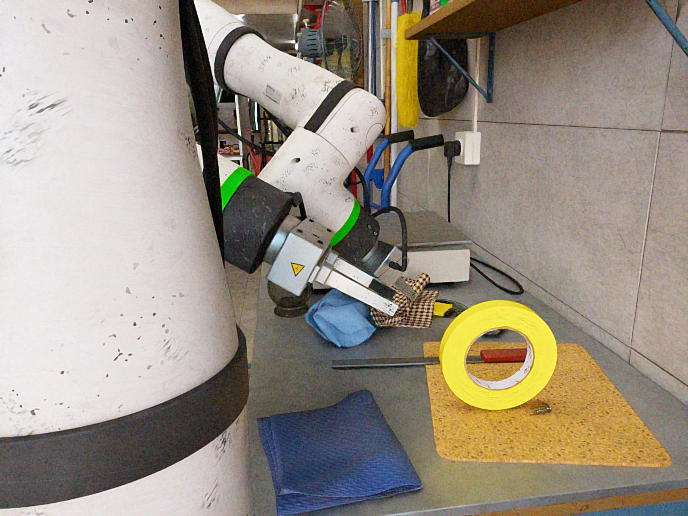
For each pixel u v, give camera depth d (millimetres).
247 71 784
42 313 151
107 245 159
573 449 527
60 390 154
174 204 177
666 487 486
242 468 214
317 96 734
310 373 702
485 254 1194
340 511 460
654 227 640
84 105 153
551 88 860
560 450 526
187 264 181
